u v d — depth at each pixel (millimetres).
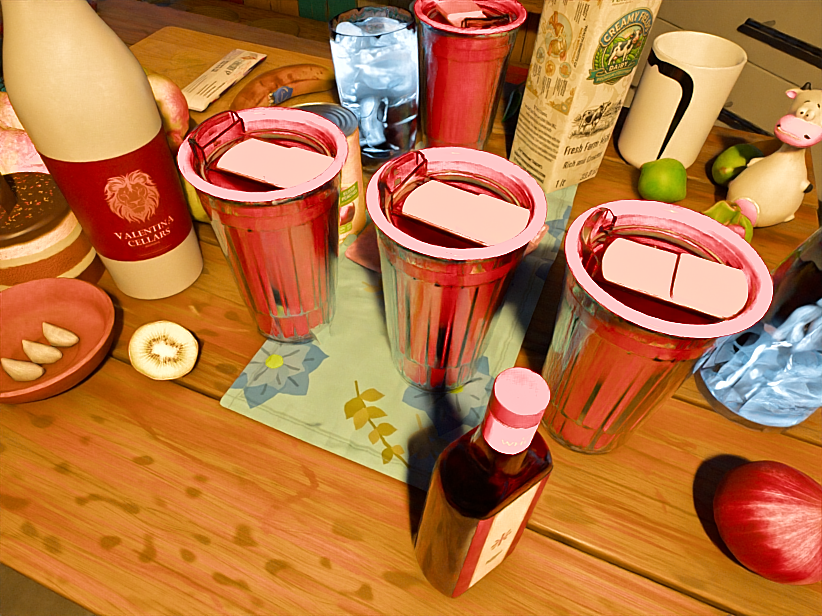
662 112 543
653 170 534
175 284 446
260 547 322
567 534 333
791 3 990
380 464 356
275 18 2328
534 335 438
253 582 310
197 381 399
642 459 368
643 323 247
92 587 306
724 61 551
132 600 302
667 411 394
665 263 288
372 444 365
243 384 394
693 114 534
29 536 323
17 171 448
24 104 322
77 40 313
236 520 332
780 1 1004
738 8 1073
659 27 1236
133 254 409
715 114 543
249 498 342
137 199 378
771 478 302
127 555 318
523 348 436
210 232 510
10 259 400
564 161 531
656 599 310
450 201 312
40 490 342
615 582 316
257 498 342
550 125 514
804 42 955
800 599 314
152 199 386
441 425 377
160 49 712
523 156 564
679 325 246
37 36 305
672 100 531
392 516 337
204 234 508
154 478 349
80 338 412
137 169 365
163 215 401
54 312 423
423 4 493
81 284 415
